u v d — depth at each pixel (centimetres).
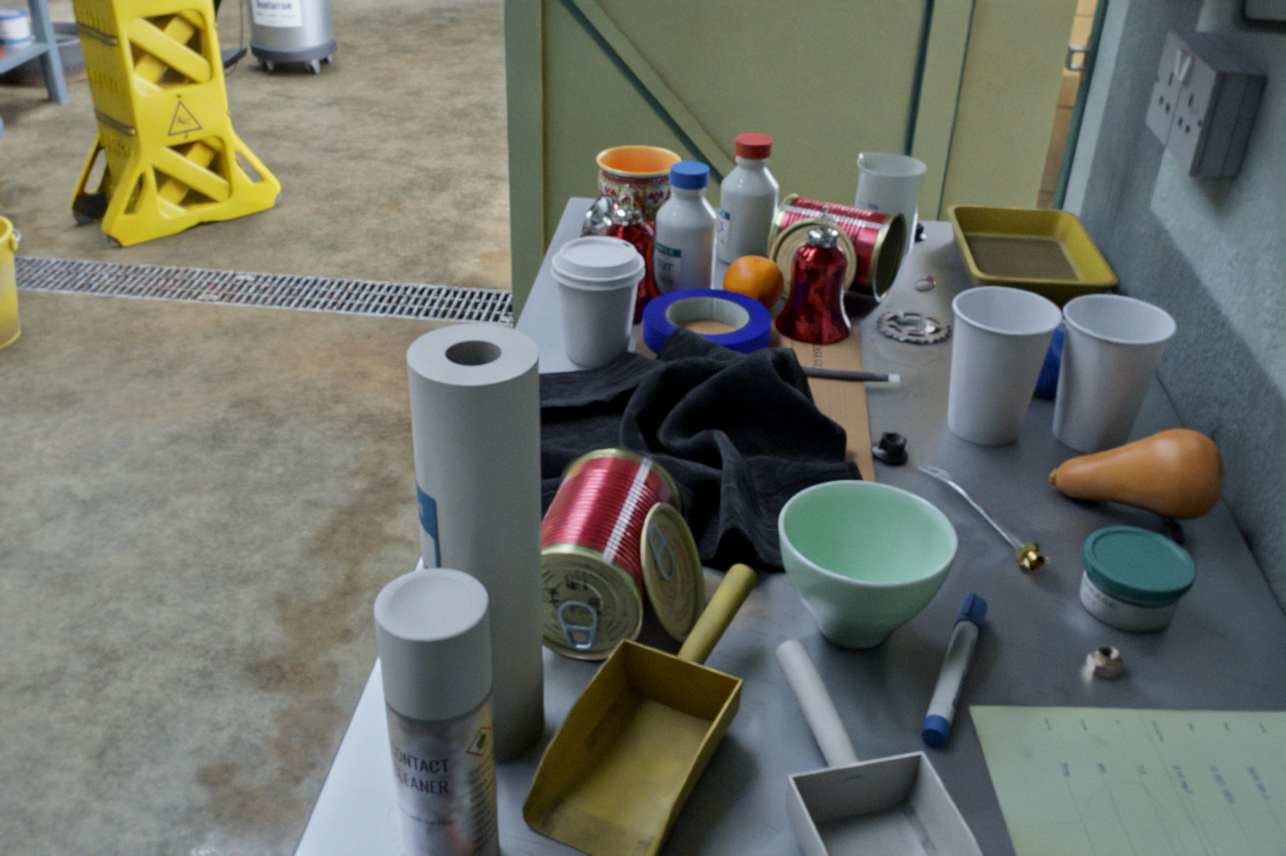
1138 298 124.1
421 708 55.4
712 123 243.1
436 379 57.6
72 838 170.1
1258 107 98.3
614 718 73.1
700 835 66.6
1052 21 231.3
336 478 247.8
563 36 236.0
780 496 93.2
